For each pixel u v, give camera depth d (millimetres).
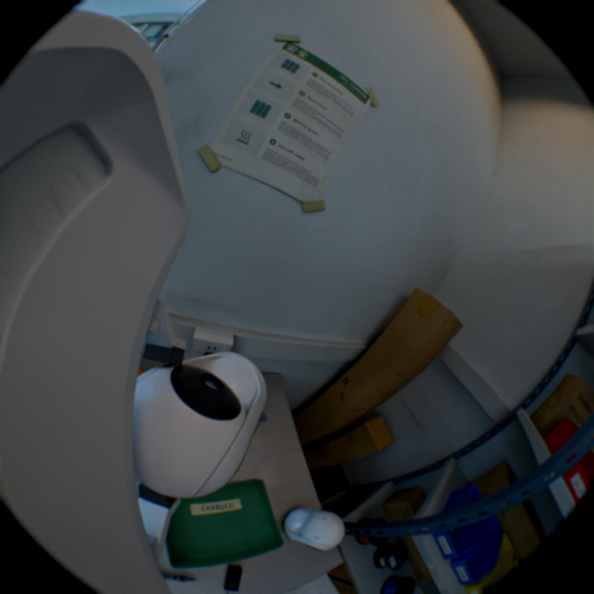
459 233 428
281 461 252
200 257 254
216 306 315
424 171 261
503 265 308
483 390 276
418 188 285
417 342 359
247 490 167
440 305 325
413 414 505
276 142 186
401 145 218
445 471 189
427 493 221
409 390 576
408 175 262
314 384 664
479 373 324
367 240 330
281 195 238
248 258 282
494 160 256
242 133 166
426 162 247
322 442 888
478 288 409
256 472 211
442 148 226
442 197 316
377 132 199
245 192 220
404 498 229
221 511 111
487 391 260
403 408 562
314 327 434
